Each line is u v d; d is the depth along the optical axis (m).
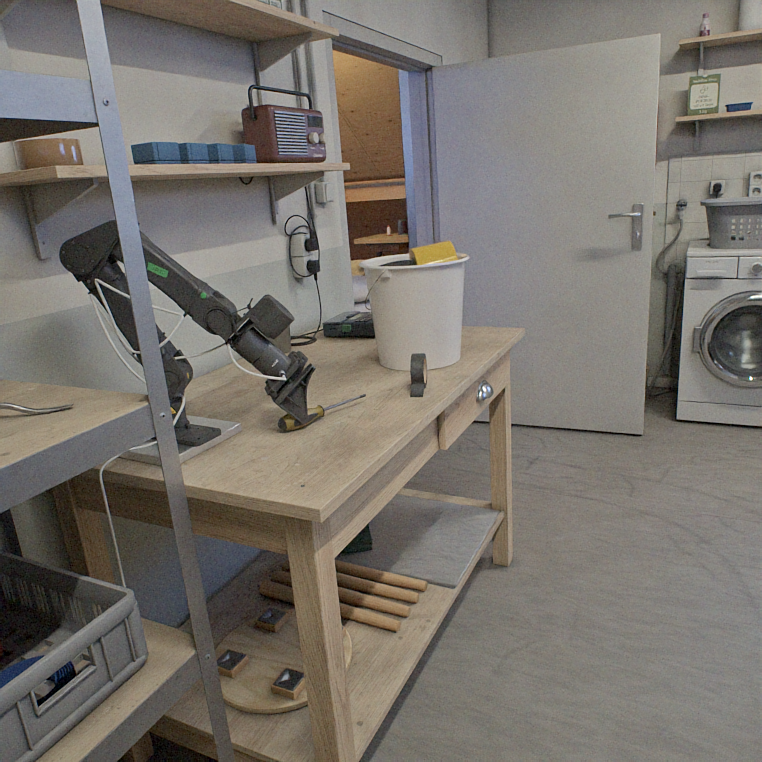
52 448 0.768
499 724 1.526
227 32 1.660
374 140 5.749
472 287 3.214
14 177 1.099
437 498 2.203
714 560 2.090
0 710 0.778
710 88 3.117
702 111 3.158
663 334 3.664
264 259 1.922
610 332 3.005
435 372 1.576
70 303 1.340
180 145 1.400
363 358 1.754
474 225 3.119
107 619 0.917
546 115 2.842
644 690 1.591
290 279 2.049
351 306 2.423
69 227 1.326
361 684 1.402
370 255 7.931
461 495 2.653
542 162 2.907
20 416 0.885
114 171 0.819
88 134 1.351
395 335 1.583
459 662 1.734
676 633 1.777
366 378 1.570
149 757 1.500
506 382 1.909
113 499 1.222
